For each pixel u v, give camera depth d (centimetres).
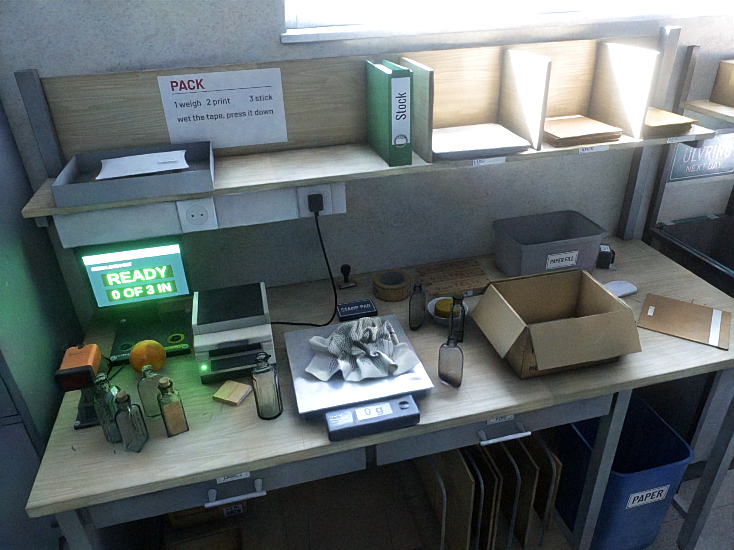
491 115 158.8
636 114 146.2
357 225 169.1
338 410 116.5
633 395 188.9
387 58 144.0
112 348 141.5
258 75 138.2
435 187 169.5
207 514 178.7
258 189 127.1
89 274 136.0
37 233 138.5
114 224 125.2
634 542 181.1
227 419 120.3
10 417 118.4
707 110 162.2
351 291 165.9
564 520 194.4
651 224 192.6
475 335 144.3
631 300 156.5
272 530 177.3
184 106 137.4
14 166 130.6
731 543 186.3
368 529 173.7
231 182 128.0
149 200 122.1
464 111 156.2
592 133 144.3
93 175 135.1
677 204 196.5
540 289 142.3
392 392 119.4
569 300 146.4
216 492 115.2
